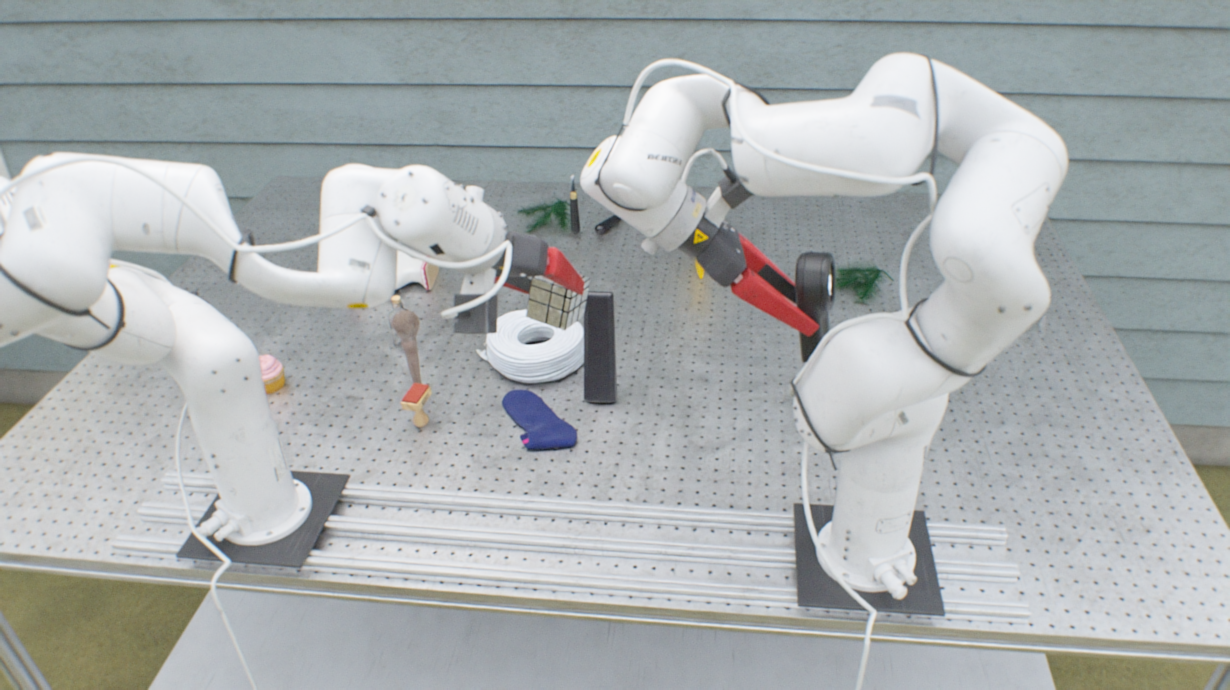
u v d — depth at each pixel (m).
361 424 1.459
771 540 1.232
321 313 1.742
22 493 1.338
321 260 0.862
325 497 1.282
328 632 1.955
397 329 1.402
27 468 1.385
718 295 1.765
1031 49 2.039
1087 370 1.536
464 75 2.209
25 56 2.301
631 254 1.909
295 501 1.246
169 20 2.216
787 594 1.129
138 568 1.223
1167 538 1.215
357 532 1.249
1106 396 1.475
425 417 1.443
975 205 0.724
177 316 1.099
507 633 1.945
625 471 1.353
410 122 2.298
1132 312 2.388
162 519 1.278
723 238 1.041
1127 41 2.007
